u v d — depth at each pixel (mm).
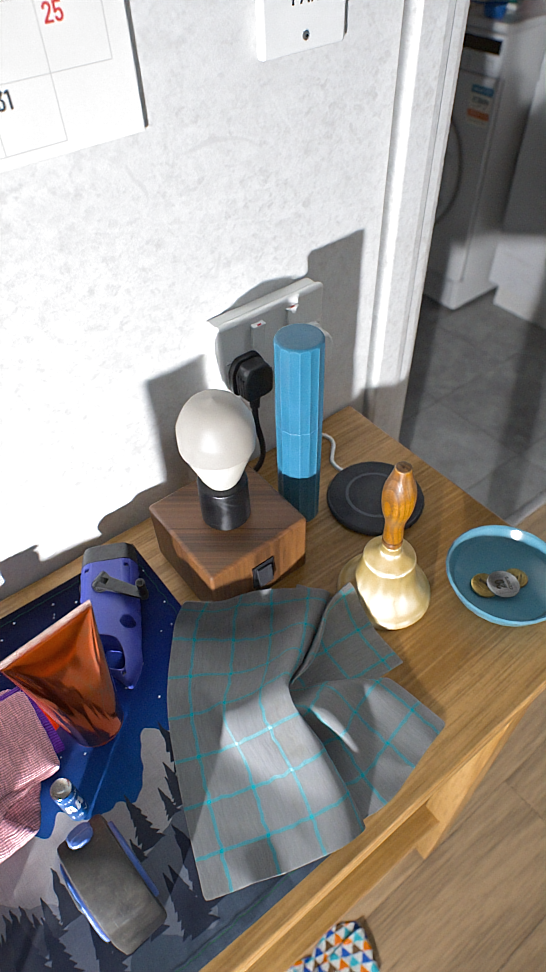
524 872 1109
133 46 381
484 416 1899
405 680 512
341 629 537
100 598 535
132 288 478
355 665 521
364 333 687
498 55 1698
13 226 399
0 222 393
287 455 556
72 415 512
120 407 538
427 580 569
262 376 554
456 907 1079
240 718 470
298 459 555
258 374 549
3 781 446
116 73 379
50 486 542
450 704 498
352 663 523
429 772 464
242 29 415
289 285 572
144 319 501
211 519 527
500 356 2091
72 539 596
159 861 431
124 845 383
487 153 1876
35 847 440
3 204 388
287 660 486
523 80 1787
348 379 719
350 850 432
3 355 446
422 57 495
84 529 598
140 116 402
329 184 536
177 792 460
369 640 536
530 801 1185
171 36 391
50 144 379
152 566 597
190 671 522
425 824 978
